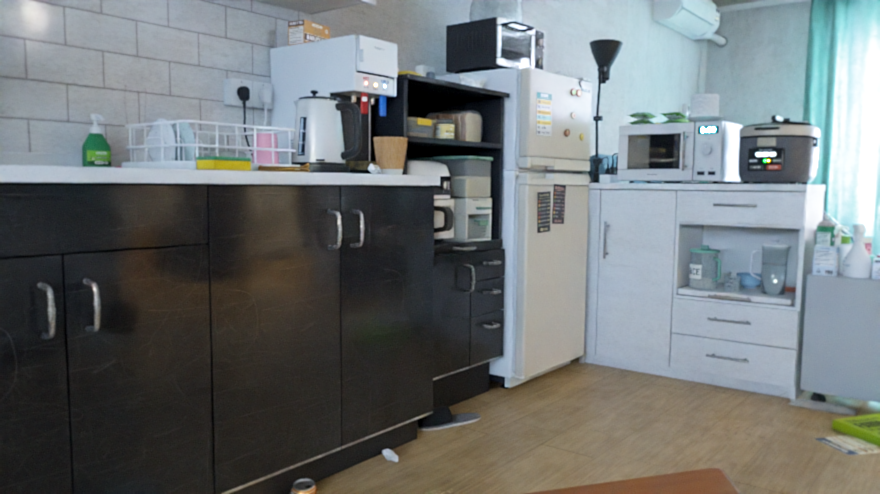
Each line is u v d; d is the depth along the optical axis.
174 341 1.553
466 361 2.661
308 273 1.844
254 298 1.714
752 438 2.388
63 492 1.386
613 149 4.580
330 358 1.927
